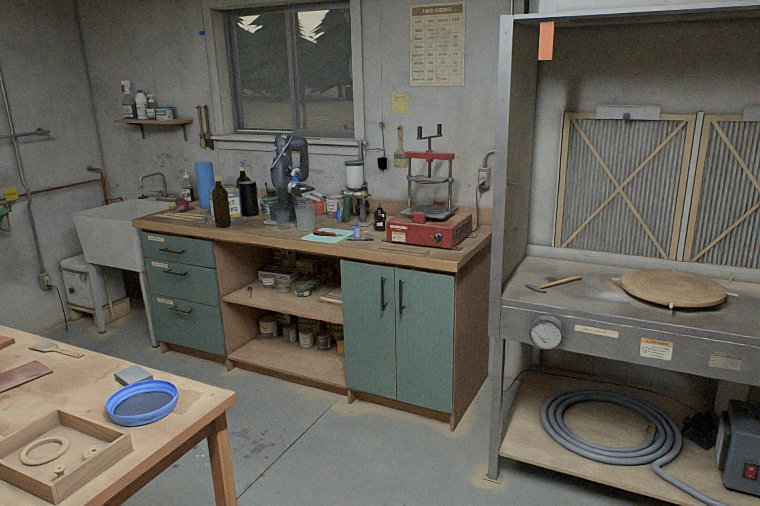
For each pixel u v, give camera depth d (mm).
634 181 2400
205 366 3501
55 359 1812
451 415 2795
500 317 2229
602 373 3027
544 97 2474
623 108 2323
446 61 2921
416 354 2761
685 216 2339
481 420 2904
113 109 4096
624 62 2299
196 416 1494
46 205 3948
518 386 3203
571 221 2556
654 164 2351
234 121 3754
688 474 2283
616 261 2509
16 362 1799
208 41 3538
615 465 2344
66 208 4083
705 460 2361
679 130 2268
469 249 2669
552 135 2504
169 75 3773
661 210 2385
